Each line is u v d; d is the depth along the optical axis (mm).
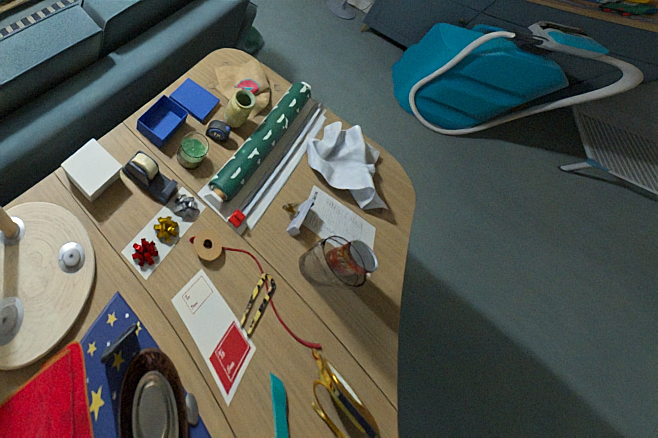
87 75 1060
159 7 1292
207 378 555
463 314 1175
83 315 607
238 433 521
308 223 761
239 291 649
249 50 2192
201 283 657
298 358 581
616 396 1117
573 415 1070
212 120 1013
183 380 551
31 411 520
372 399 562
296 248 716
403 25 2136
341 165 878
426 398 1028
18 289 617
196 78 1146
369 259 616
